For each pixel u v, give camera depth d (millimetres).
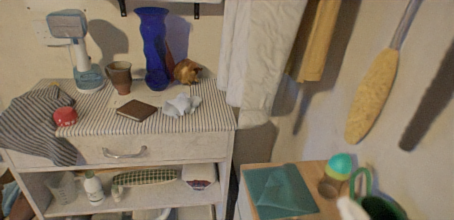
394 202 606
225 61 893
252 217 650
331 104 860
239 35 703
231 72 789
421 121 464
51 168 855
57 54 1011
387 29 615
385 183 632
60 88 973
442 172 490
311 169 786
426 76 518
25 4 896
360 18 708
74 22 783
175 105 894
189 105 893
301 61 715
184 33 1037
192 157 921
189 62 1017
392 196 612
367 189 548
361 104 599
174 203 1074
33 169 847
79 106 880
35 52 995
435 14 496
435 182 504
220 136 884
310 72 665
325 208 669
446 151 482
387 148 623
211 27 1039
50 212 999
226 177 1009
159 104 926
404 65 569
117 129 789
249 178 730
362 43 703
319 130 942
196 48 1080
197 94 1008
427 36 514
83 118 824
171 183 1161
